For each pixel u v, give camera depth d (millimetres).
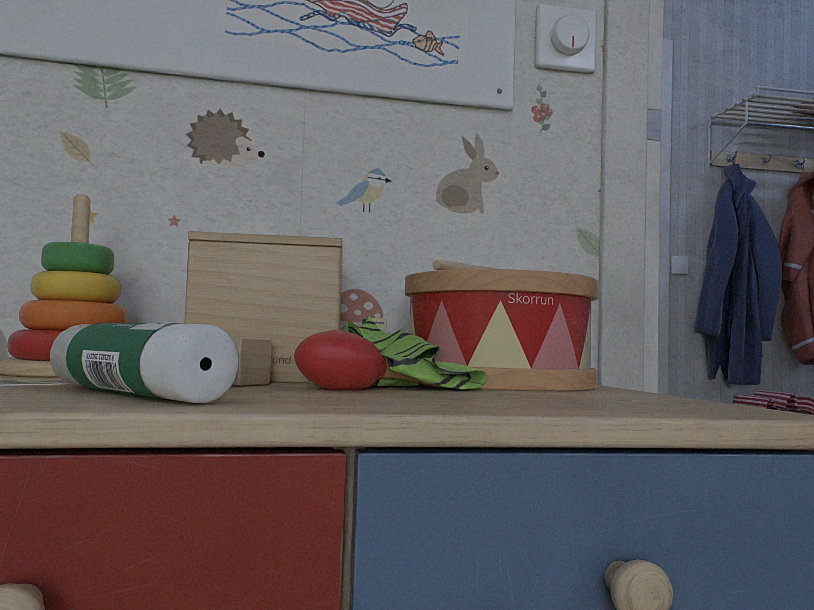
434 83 853
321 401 446
